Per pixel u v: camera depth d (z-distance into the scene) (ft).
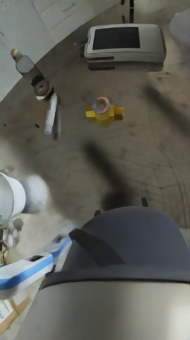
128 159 0.788
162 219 0.213
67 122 0.888
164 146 0.753
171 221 0.219
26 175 0.914
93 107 0.746
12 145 0.968
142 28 0.764
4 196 0.705
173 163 0.734
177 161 0.730
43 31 3.087
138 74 0.824
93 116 0.813
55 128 0.902
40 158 0.902
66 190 0.844
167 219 0.218
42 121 0.930
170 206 0.716
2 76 3.337
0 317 0.686
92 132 0.846
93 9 3.324
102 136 0.831
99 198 0.800
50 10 2.662
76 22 3.448
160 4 0.850
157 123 0.773
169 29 0.810
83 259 0.174
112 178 0.796
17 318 0.834
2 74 3.288
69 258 0.203
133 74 0.831
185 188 0.707
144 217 0.215
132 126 0.801
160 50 0.722
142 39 0.755
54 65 0.972
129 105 0.817
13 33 2.581
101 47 0.810
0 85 3.507
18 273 0.460
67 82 0.924
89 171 0.827
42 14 2.636
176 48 0.786
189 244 0.628
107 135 0.826
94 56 0.822
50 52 1.003
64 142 0.877
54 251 0.823
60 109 0.910
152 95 0.793
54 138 0.895
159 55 0.728
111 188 0.792
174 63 0.780
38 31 2.993
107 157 0.813
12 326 0.837
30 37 2.993
